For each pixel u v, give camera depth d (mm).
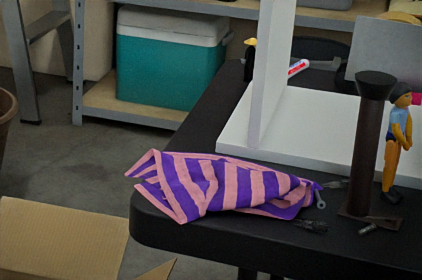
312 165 1122
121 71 3050
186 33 2924
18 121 3074
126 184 2653
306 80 1448
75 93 3025
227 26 3073
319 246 946
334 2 2746
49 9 3463
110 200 2552
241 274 1101
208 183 1024
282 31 1211
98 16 3405
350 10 2768
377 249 947
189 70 2966
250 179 1021
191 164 1091
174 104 3027
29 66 3001
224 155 1152
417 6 2649
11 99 2456
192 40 2925
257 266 970
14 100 2437
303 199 1011
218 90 1383
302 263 952
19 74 3014
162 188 1038
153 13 2962
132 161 2808
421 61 1357
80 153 2847
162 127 2963
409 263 925
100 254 1717
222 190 1007
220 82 1418
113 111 3004
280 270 963
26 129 3011
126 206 2523
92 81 3492
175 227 988
